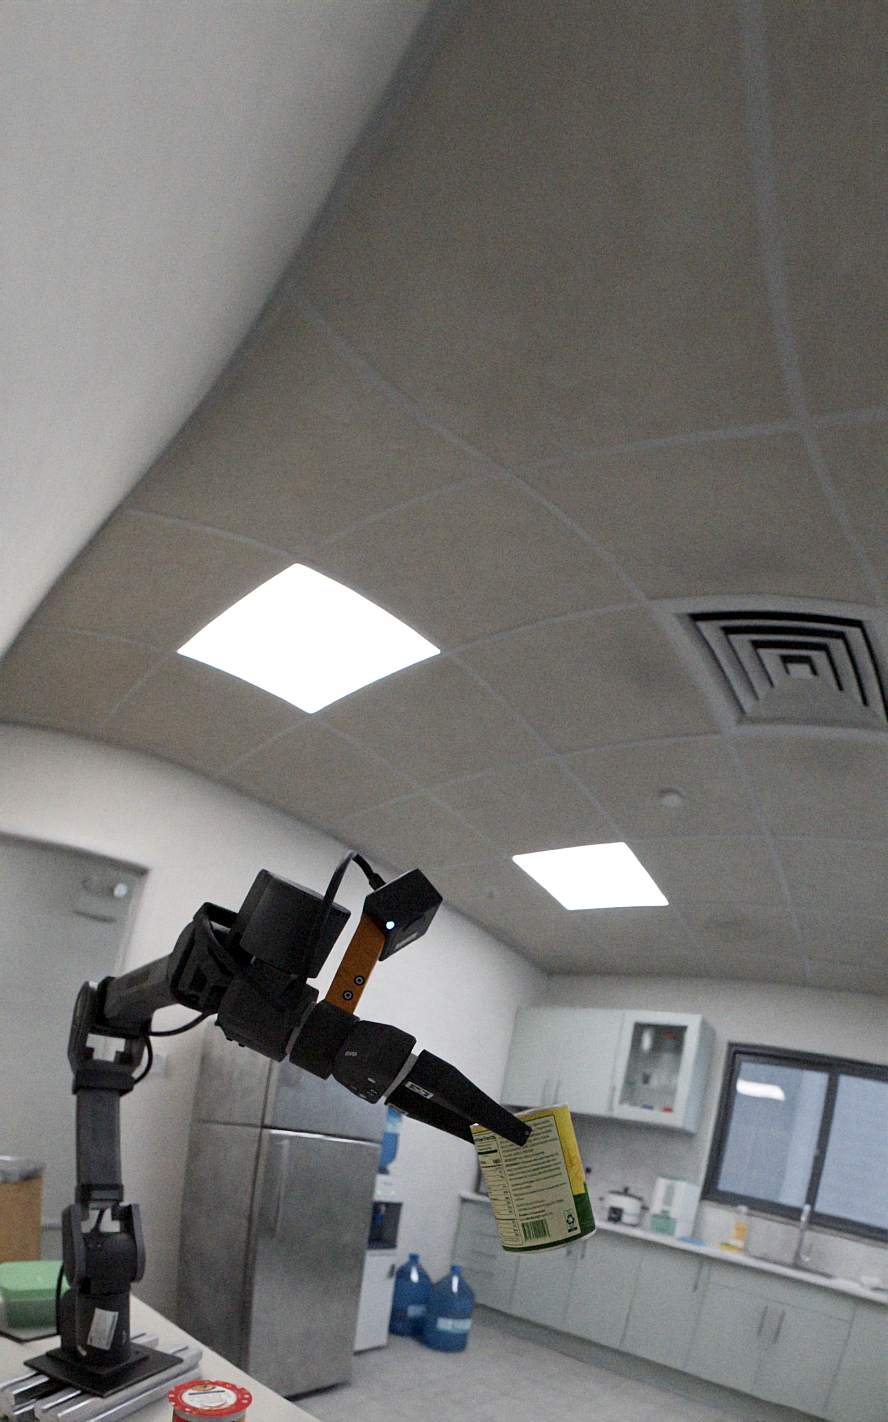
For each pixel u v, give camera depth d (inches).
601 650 35.48
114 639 24.86
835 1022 114.66
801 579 14.64
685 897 92.25
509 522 15.48
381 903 13.39
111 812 56.31
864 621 17.21
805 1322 107.71
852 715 33.43
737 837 67.69
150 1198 85.69
